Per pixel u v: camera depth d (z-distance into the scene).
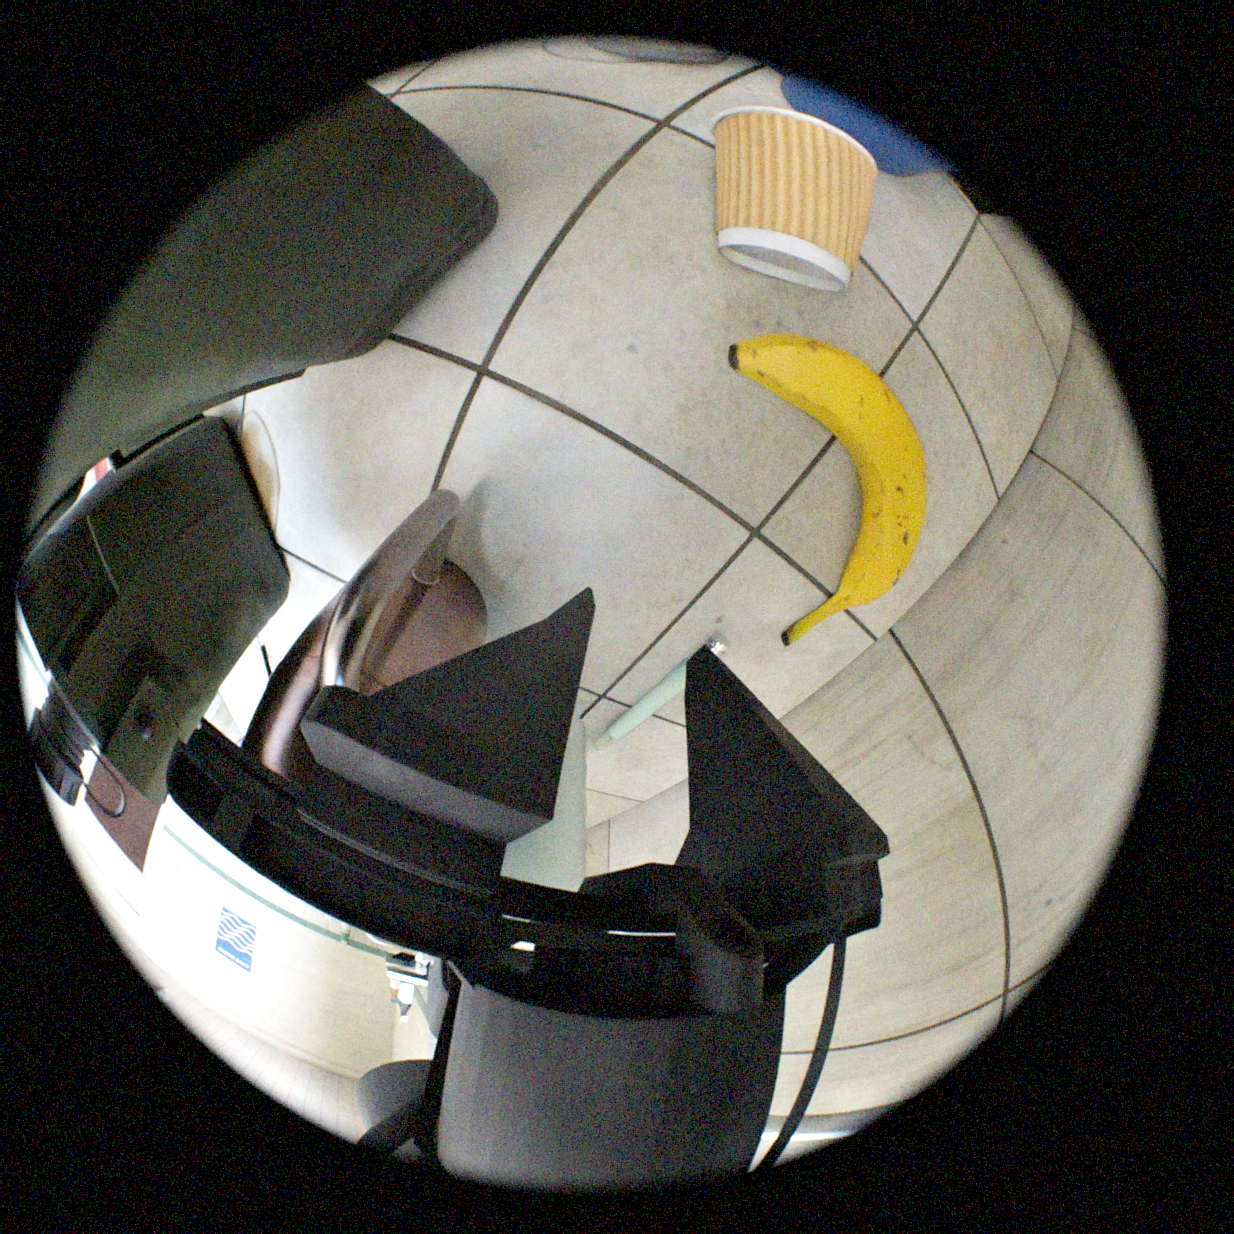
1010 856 0.057
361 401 0.127
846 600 0.170
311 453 0.141
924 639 0.177
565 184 0.068
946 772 0.127
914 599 0.185
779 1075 0.064
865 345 0.099
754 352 0.099
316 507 0.161
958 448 0.115
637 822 0.382
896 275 0.068
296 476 0.148
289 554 0.182
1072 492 0.060
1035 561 0.097
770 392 0.123
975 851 0.082
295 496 0.156
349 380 0.119
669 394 0.129
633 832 0.379
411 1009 0.857
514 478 0.155
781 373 0.100
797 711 0.263
